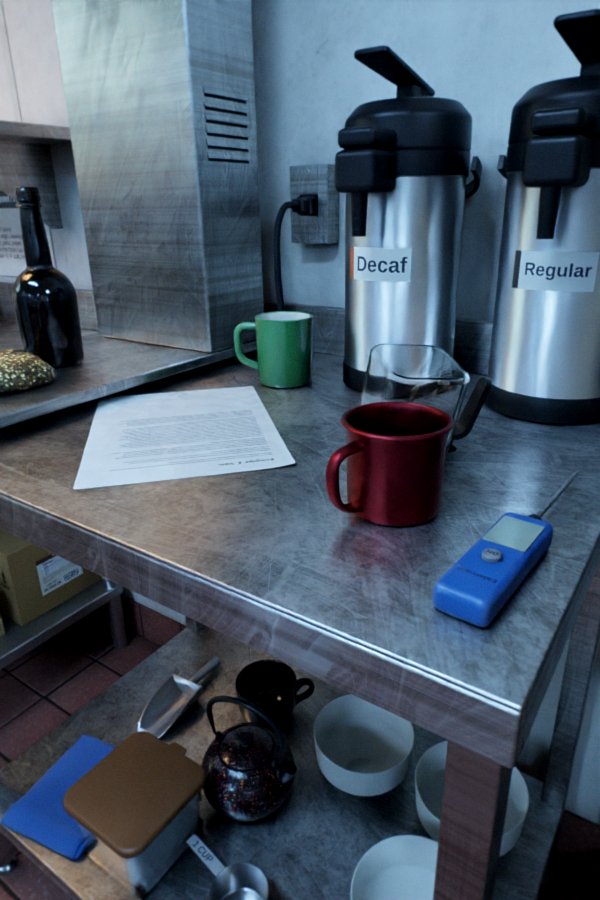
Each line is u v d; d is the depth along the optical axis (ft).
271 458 2.023
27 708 4.904
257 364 2.896
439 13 2.635
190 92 2.652
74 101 3.053
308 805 3.350
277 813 3.309
